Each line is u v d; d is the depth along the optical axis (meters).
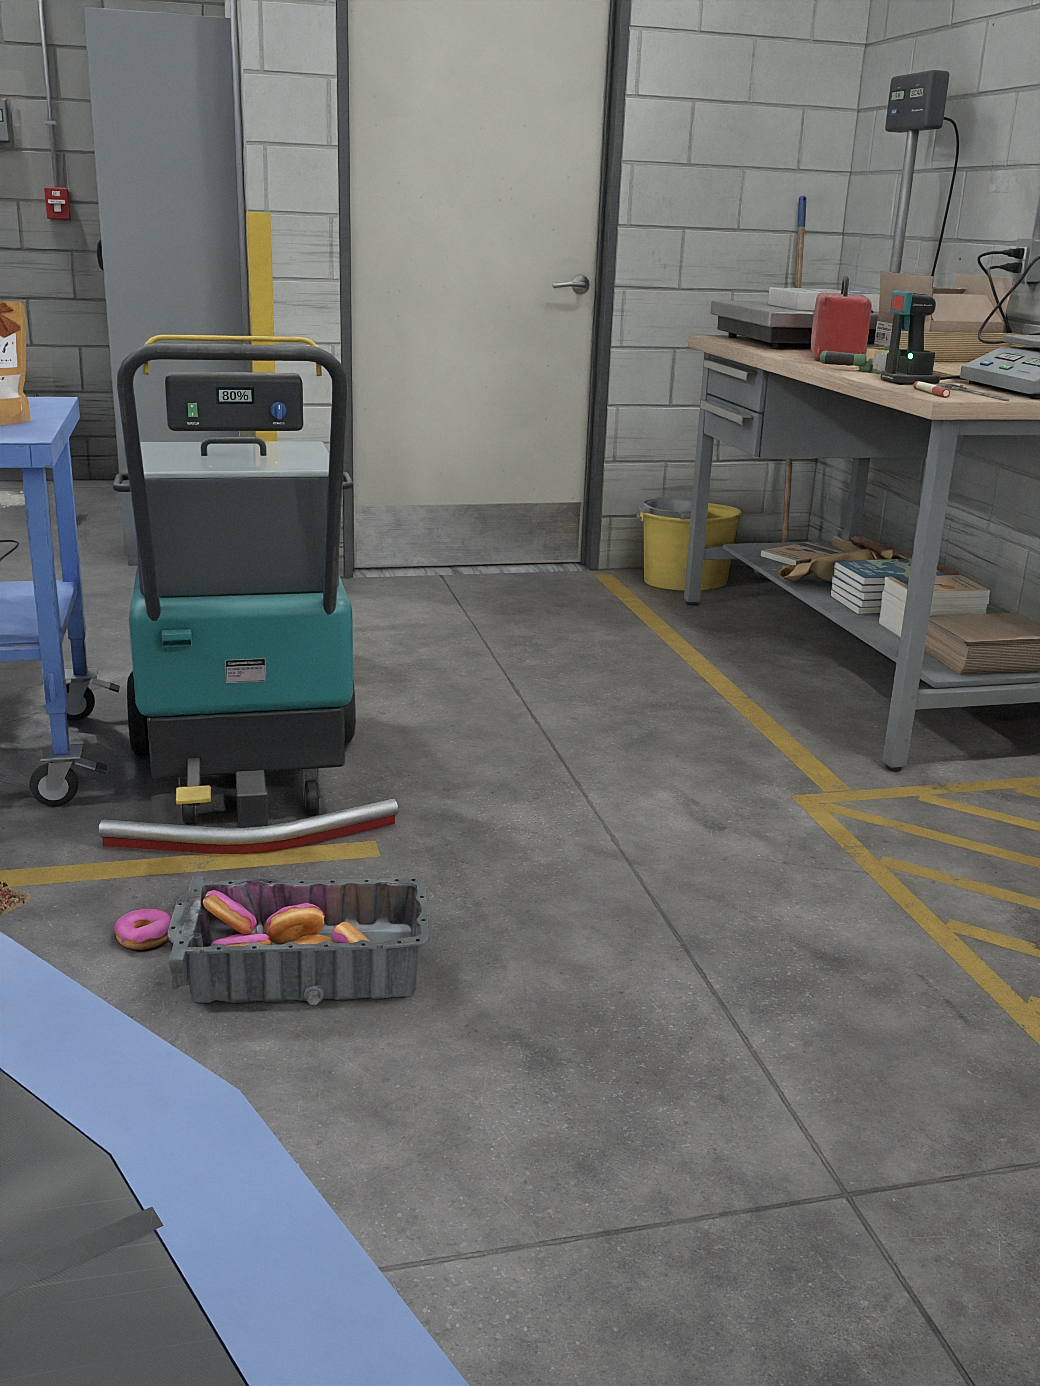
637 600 4.398
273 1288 0.452
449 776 2.974
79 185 5.482
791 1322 1.533
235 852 2.580
